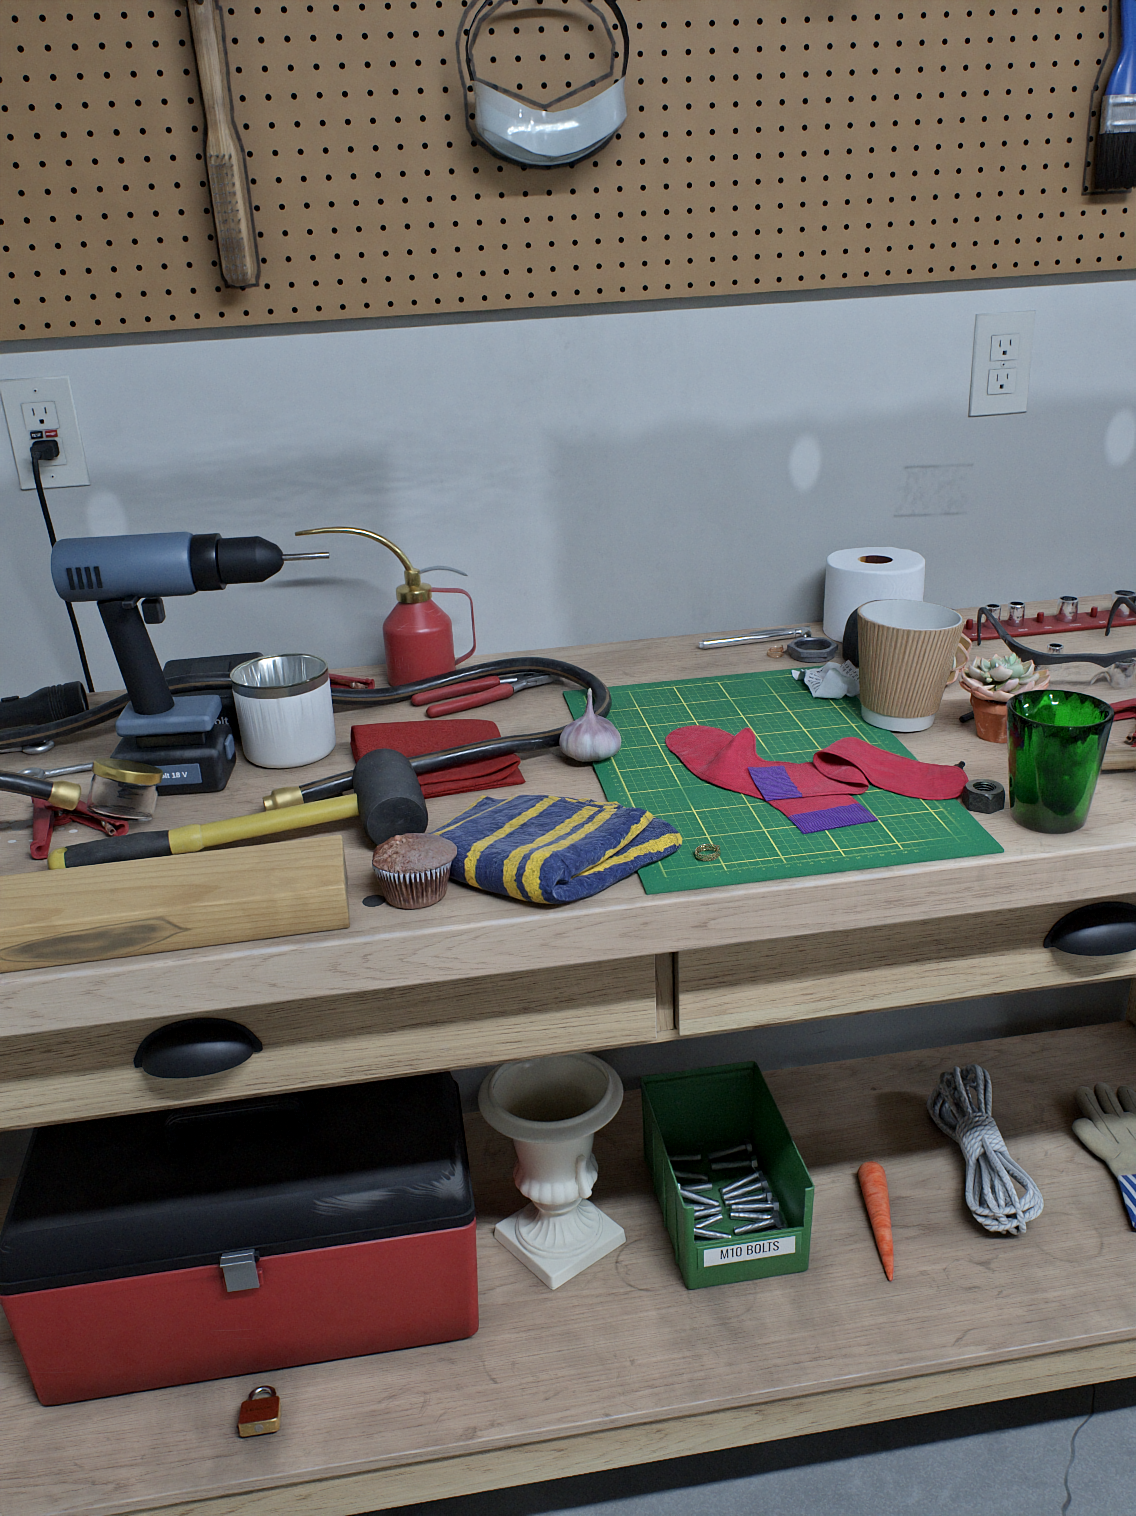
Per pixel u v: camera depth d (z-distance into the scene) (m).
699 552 1.628
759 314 1.525
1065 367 1.608
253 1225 1.344
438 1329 1.439
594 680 1.437
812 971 1.173
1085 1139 1.675
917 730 1.329
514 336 1.492
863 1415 1.433
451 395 1.506
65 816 1.233
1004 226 1.507
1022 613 1.580
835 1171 1.673
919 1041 1.988
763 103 1.415
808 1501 1.534
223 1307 1.374
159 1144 1.429
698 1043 1.925
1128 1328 1.434
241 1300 1.374
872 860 1.091
